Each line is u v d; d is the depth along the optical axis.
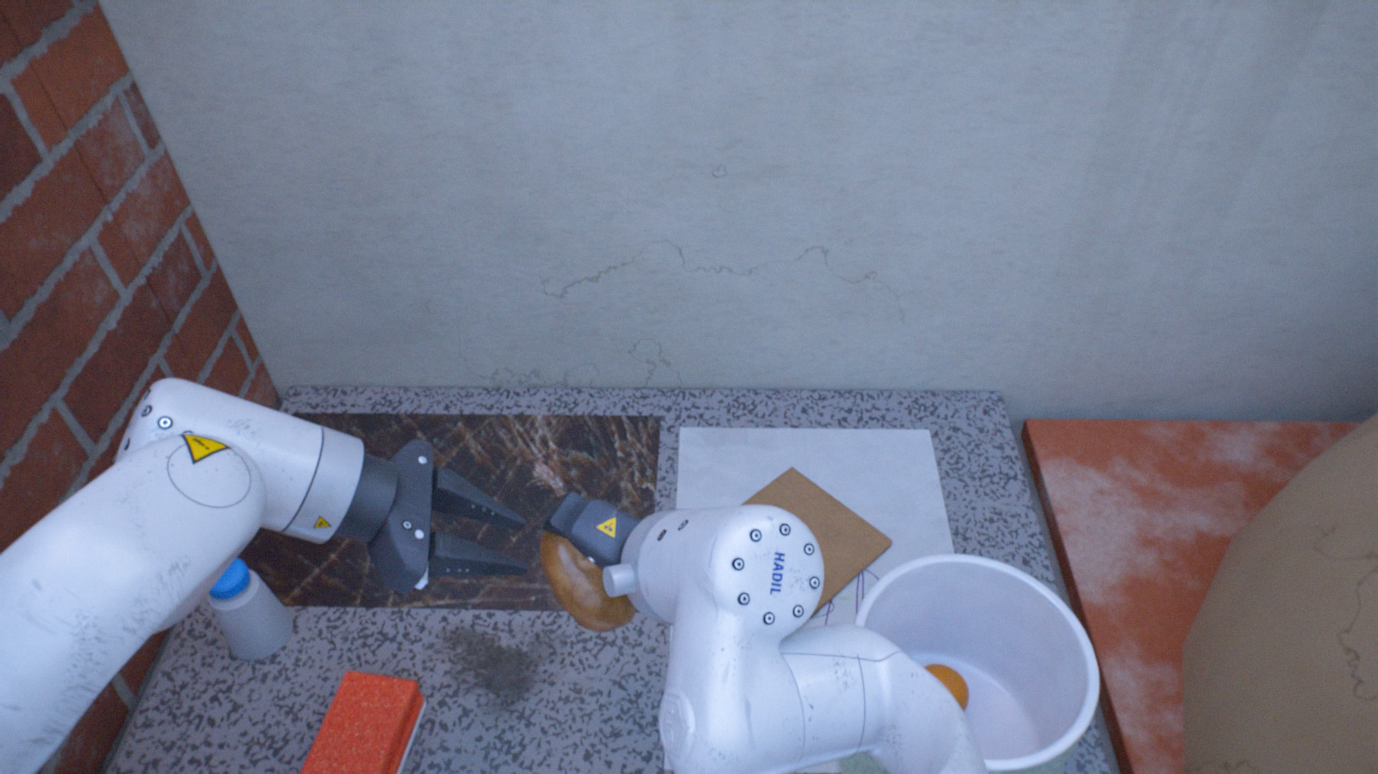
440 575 0.675
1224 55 0.879
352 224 1.046
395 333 1.159
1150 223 1.011
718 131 0.952
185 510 0.486
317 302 1.128
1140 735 0.901
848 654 0.534
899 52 0.887
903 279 1.075
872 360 1.165
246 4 0.875
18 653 0.426
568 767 0.861
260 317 1.147
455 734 0.885
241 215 1.042
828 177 0.985
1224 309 1.090
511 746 0.876
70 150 0.839
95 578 0.445
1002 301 1.093
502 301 1.118
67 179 0.835
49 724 0.436
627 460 1.117
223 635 0.965
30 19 0.791
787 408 1.174
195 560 0.480
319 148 0.980
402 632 0.963
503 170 0.992
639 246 1.055
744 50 0.891
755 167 0.980
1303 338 1.117
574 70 0.911
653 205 1.017
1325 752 0.709
